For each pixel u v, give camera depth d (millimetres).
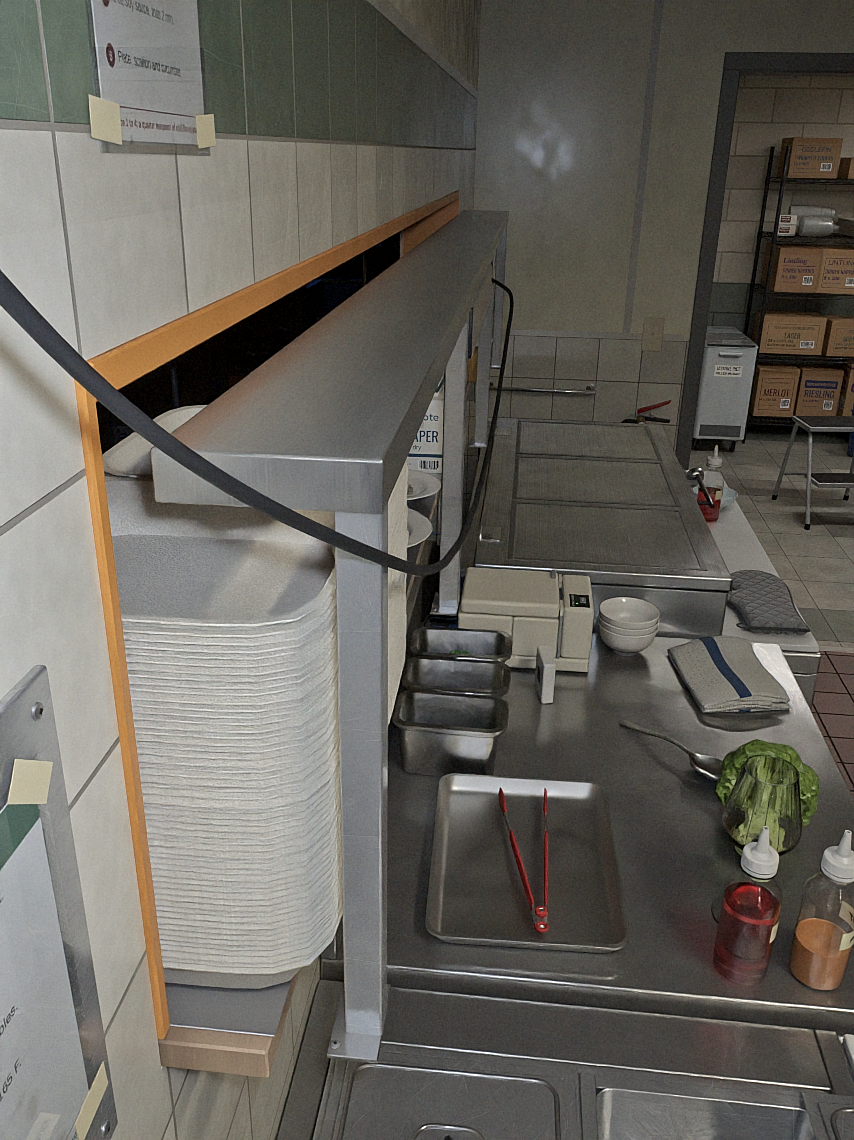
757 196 6382
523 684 1765
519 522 2170
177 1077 651
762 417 6938
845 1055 1077
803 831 1393
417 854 1334
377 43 1195
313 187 897
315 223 914
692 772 1522
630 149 3146
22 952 409
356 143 1096
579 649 1782
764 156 6285
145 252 516
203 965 613
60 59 413
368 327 789
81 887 482
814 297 6159
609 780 1499
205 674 524
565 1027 1098
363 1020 606
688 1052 1070
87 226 447
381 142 1270
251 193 702
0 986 392
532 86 3106
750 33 2983
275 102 751
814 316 6335
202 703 531
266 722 538
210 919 594
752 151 6282
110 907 520
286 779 558
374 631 497
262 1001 638
